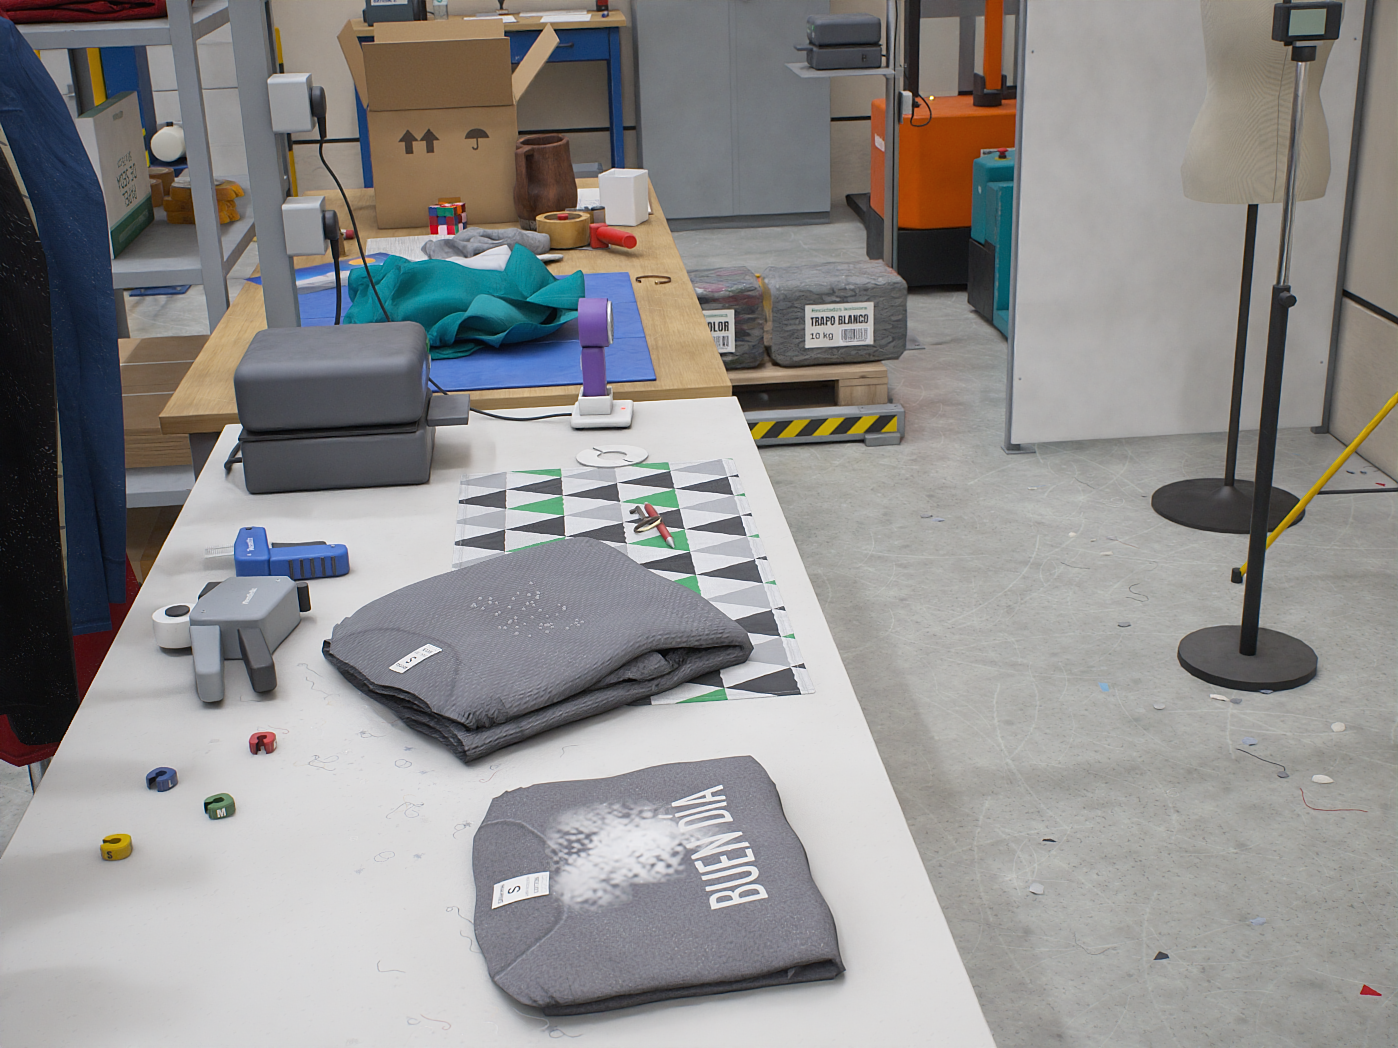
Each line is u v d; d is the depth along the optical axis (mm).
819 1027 1121
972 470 4788
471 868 1309
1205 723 3385
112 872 1318
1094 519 4417
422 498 2071
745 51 7639
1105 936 2737
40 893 1294
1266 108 4015
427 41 3414
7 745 2223
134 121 3394
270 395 2054
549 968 1150
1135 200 4676
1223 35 3965
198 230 3059
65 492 1968
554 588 1679
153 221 3503
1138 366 4847
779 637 1675
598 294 2985
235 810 1400
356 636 1612
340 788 1428
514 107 3538
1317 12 3139
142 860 1333
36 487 1650
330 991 1172
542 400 2456
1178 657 3646
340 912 1259
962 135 6457
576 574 1704
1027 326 4774
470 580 1689
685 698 1560
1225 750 3283
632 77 8062
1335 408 4937
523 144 3522
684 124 7727
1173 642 3729
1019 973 2654
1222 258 4758
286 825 1376
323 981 1182
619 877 1251
